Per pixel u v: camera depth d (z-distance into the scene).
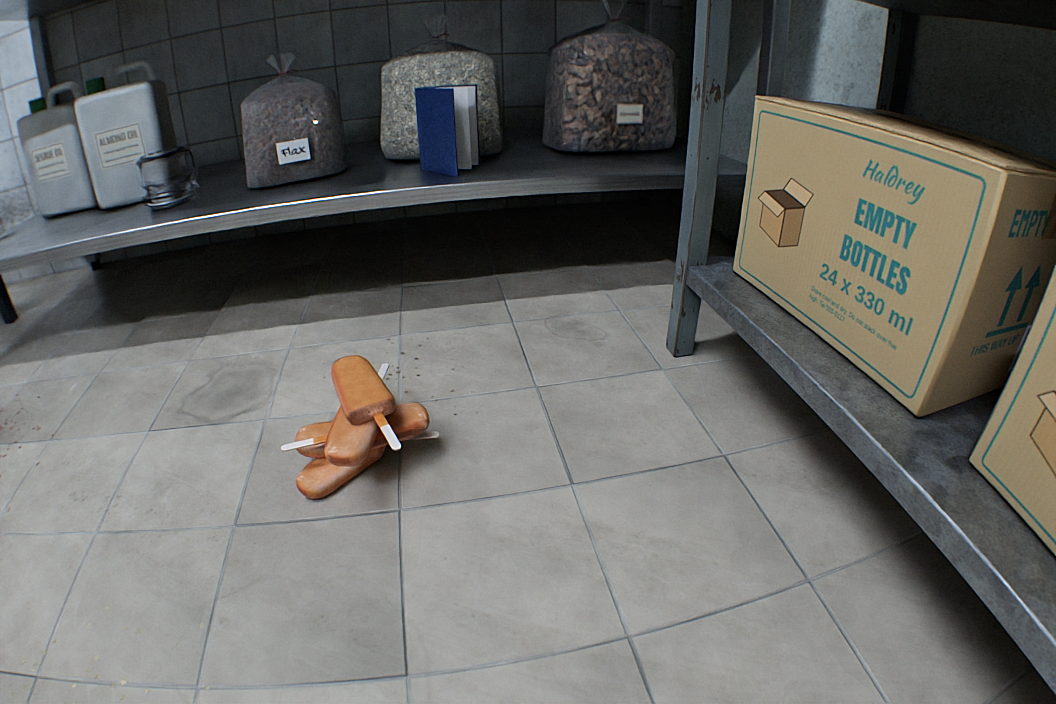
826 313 0.545
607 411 0.714
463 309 0.977
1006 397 0.332
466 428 0.686
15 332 0.941
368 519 0.550
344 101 1.275
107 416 0.687
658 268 1.139
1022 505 0.310
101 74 1.051
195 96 1.162
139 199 0.910
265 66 1.175
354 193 0.823
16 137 1.044
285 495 0.574
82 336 0.915
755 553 0.500
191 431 0.667
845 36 0.774
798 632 0.416
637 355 0.835
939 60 0.597
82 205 0.918
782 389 0.747
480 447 0.654
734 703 0.365
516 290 1.045
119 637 0.387
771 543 0.509
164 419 0.688
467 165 0.924
